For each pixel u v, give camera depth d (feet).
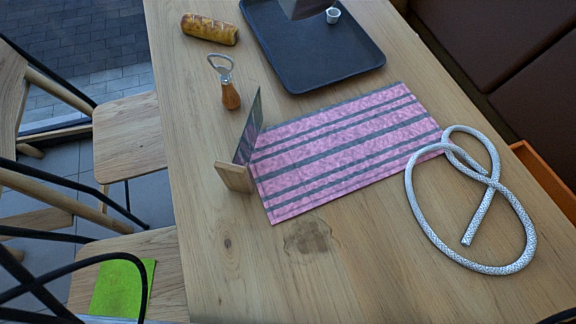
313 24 2.176
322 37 2.106
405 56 2.029
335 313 1.258
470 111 1.794
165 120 1.759
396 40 2.109
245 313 1.258
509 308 1.268
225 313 1.258
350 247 1.394
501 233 1.427
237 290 1.302
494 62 2.756
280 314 1.256
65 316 0.587
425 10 3.416
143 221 3.848
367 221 1.456
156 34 2.139
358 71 1.940
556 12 2.213
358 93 1.864
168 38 2.118
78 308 2.069
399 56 2.029
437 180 1.566
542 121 2.466
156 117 2.891
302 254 1.378
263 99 1.839
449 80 1.919
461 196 1.522
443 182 1.560
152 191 4.056
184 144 1.676
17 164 1.829
